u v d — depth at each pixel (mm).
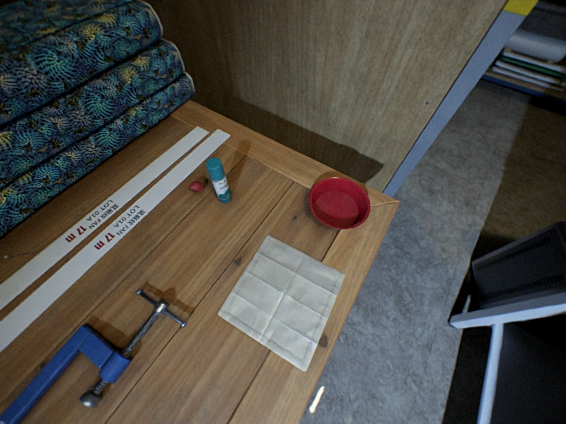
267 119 1009
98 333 349
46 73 368
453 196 1435
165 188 484
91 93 430
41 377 310
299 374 327
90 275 393
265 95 917
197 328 354
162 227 440
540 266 855
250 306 370
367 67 628
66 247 417
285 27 682
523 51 1961
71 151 452
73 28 393
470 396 938
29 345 341
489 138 1700
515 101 1928
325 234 437
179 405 308
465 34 475
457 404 925
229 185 492
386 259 1225
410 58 558
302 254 415
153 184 490
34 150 398
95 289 381
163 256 411
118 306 369
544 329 1065
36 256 408
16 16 405
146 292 380
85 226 439
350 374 971
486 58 481
